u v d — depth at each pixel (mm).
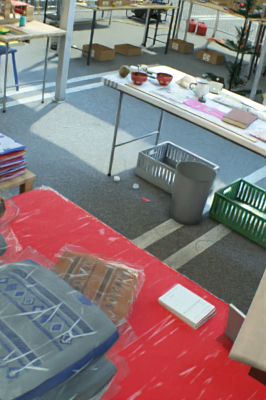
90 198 3313
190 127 4692
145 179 3634
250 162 4225
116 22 8675
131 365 1253
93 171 3642
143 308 1449
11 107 4471
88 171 3630
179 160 3816
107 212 3199
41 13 7847
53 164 3641
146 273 1592
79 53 6415
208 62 7060
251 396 1209
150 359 1281
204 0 6951
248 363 507
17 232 1669
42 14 7878
